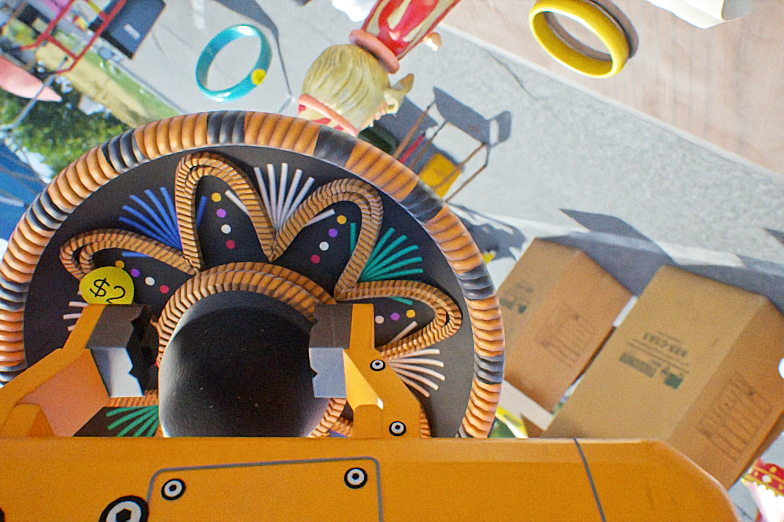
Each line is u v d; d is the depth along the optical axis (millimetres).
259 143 171
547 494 119
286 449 127
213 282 188
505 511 116
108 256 200
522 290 4600
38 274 190
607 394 3290
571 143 2866
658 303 3375
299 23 3955
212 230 198
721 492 118
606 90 543
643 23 432
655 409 3046
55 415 156
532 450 126
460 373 206
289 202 195
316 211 194
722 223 2589
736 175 2191
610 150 2667
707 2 300
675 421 2940
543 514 116
